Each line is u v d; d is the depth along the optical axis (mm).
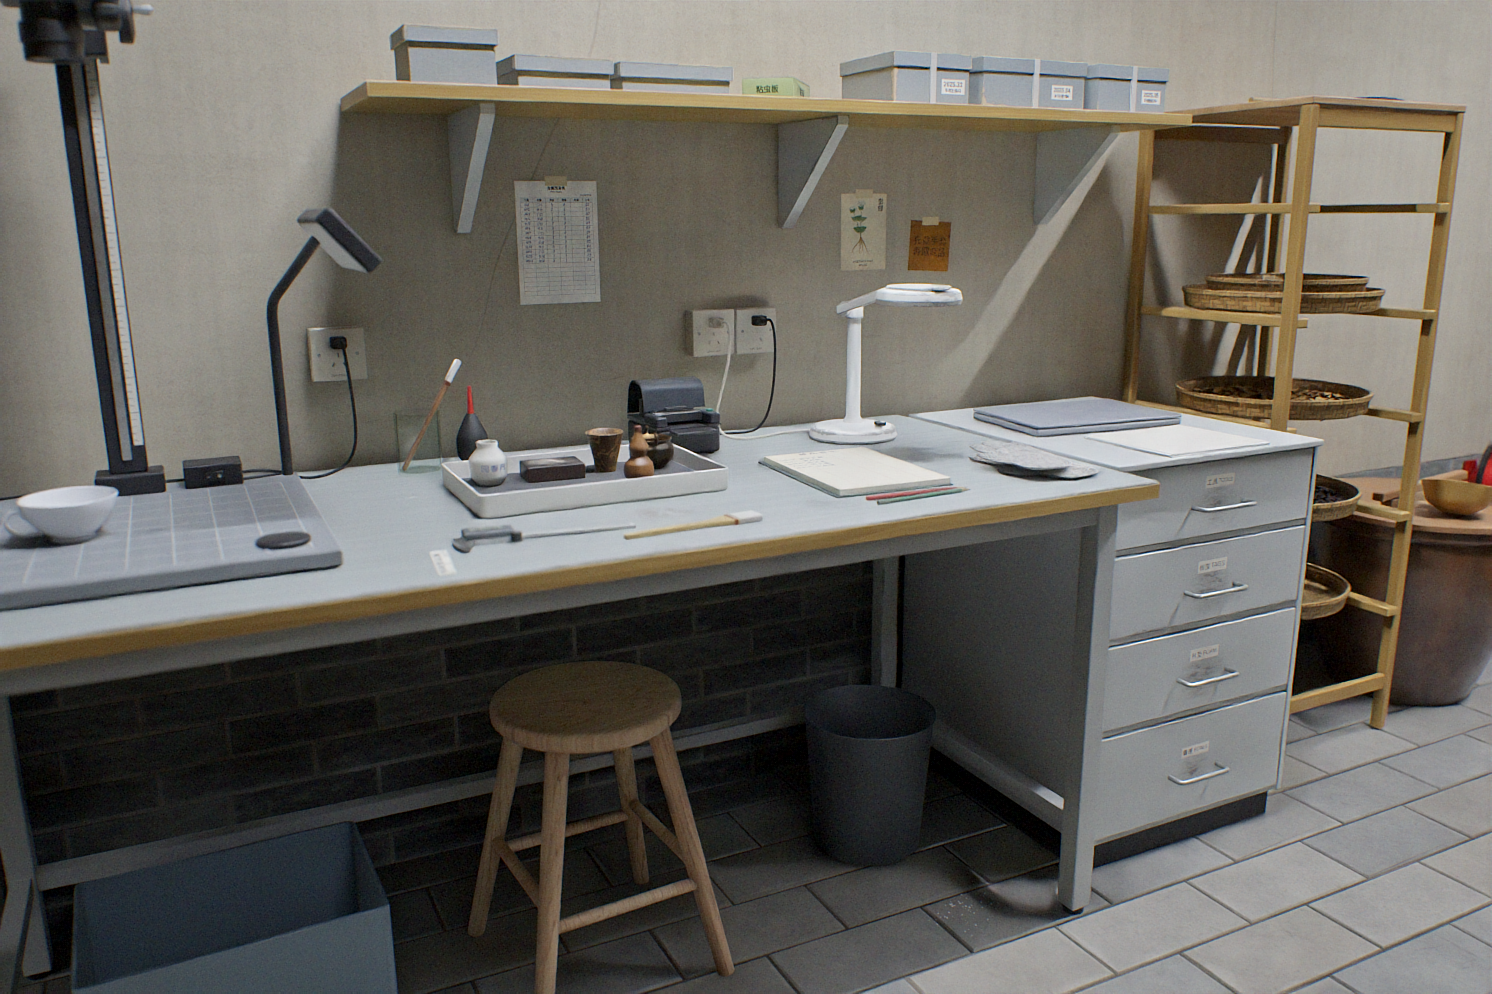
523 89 1709
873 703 2278
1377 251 2994
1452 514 2694
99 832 1909
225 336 1838
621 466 1882
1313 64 2756
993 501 1665
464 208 1897
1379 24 2827
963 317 2459
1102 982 1804
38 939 1807
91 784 1891
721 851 2186
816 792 2153
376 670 2060
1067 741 2076
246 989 1560
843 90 2167
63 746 1859
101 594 1263
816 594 2442
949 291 1828
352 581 1323
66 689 1842
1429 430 3245
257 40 1771
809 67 2184
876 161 2289
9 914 1686
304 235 1858
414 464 1958
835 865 2135
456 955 1881
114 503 1426
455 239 1964
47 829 1875
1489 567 2620
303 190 1844
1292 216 2223
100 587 1260
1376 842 2188
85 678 1213
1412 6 2865
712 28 2085
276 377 1733
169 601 1258
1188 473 1977
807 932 1935
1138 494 1768
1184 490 1982
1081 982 1799
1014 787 2075
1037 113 2120
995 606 2220
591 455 1899
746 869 2124
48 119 1673
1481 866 2101
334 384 1926
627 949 1894
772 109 1890
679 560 1443
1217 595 2024
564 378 2100
